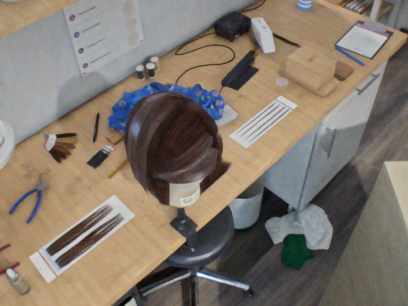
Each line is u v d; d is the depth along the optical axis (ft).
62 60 4.430
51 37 4.189
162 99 2.749
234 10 6.099
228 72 5.175
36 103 4.471
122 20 4.714
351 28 5.689
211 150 2.688
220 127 4.525
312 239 6.561
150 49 5.292
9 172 4.263
